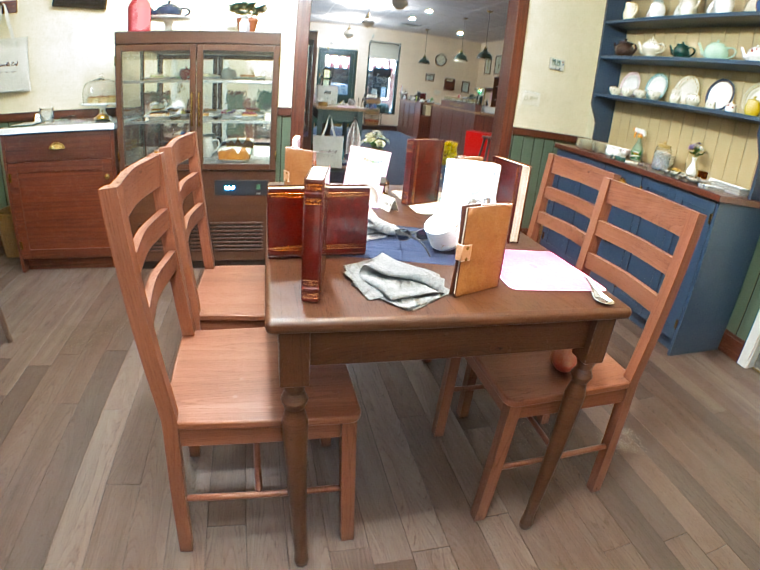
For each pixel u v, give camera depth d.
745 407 1.891
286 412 0.878
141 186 0.912
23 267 2.463
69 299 2.245
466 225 0.842
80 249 2.526
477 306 0.874
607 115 3.212
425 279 0.902
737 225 2.047
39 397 1.518
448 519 1.290
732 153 2.242
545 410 1.173
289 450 0.909
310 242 0.778
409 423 1.685
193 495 1.023
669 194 2.273
